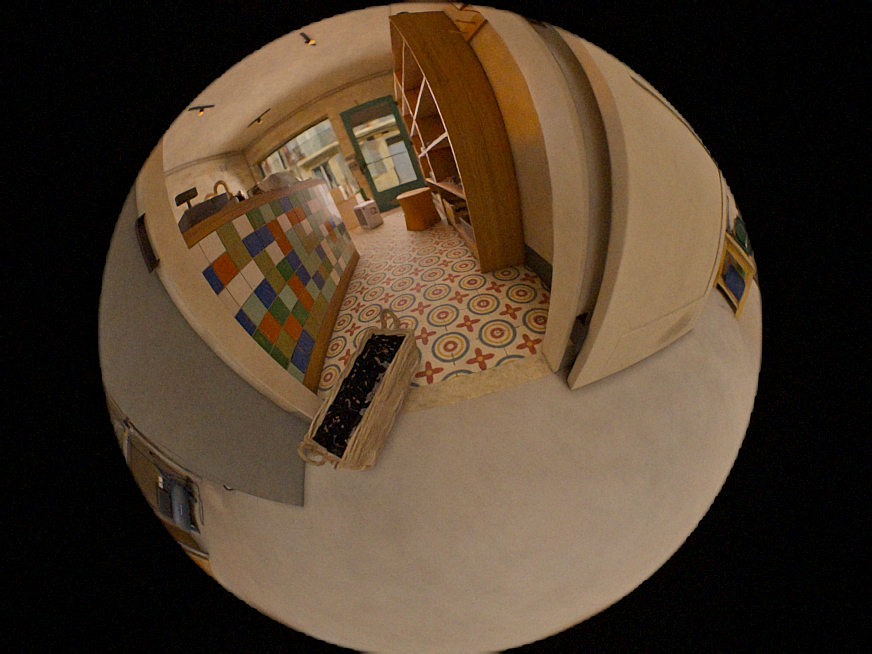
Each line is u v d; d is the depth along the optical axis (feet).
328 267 4.232
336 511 1.546
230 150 4.194
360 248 7.086
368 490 1.715
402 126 7.493
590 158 0.617
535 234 2.830
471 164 2.367
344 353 3.317
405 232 6.817
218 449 0.949
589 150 0.580
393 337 2.526
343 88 4.734
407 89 2.737
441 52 0.783
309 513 1.517
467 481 1.600
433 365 2.675
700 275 0.719
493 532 1.153
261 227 2.186
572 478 1.264
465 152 2.225
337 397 2.106
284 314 2.591
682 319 1.169
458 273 3.991
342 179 9.034
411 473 1.785
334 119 6.386
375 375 2.632
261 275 2.194
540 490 1.313
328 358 3.350
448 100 1.570
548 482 1.338
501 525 1.185
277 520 1.380
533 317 2.732
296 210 3.158
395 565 1.021
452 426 2.051
